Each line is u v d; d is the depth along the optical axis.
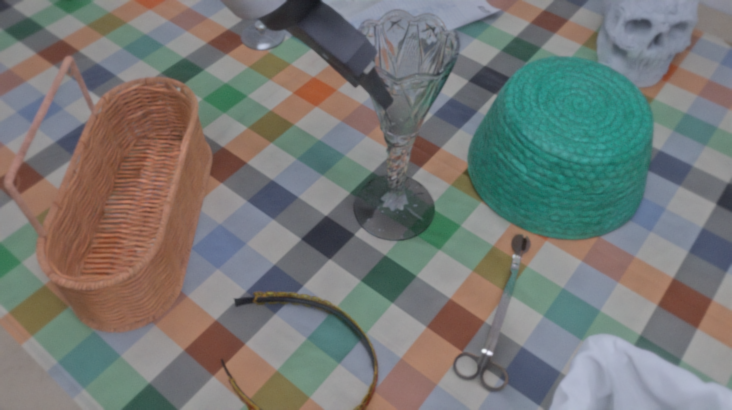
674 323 0.662
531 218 0.717
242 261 0.709
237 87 0.891
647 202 0.764
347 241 0.726
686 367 0.632
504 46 0.950
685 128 0.842
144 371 0.628
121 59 0.928
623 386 0.420
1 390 0.616
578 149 0.655
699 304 0.677
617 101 0.700
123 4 1.014
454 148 0.818
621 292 0.686
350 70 0.452
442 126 0.843
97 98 0.876
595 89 0.710
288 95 0.881
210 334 0.653
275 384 0.620
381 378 0.624
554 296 0.682
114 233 0.733
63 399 0.611
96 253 0.715
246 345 0.645
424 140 0.827
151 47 0.946
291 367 0.631
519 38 0.962
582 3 1.019
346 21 0.448
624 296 0.682
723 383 0.622
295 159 0.806
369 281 0.693
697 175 0.791
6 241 0.725
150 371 0.628
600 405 0.438
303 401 0.609
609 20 0.872
